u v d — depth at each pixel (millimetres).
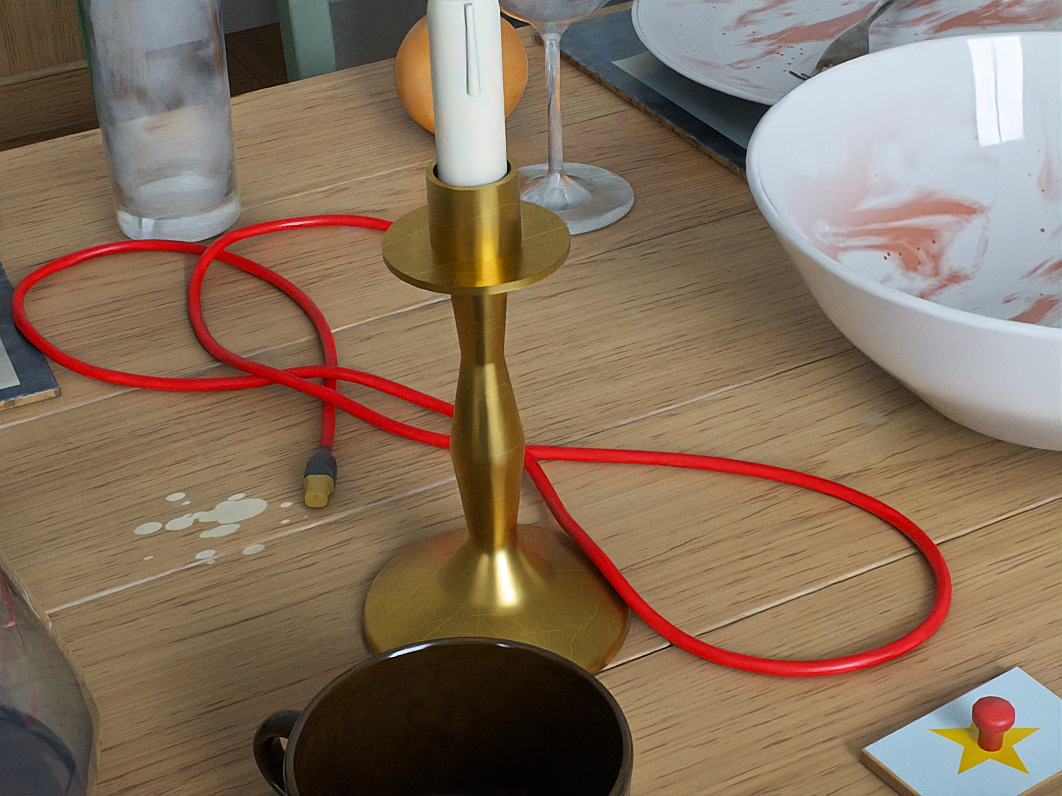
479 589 710
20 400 860
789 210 827
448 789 645
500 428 680
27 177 1041
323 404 847
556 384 862
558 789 634
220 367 882
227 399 861
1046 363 710
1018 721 671
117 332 910
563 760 627
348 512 791
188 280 947
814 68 1094
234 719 694
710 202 994
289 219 981
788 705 691
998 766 654
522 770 639
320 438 822
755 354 877
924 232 892
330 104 1102
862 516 778
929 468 803
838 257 854
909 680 699
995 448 813
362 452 825
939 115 901
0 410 858
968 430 824
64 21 2569
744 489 795
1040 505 782
